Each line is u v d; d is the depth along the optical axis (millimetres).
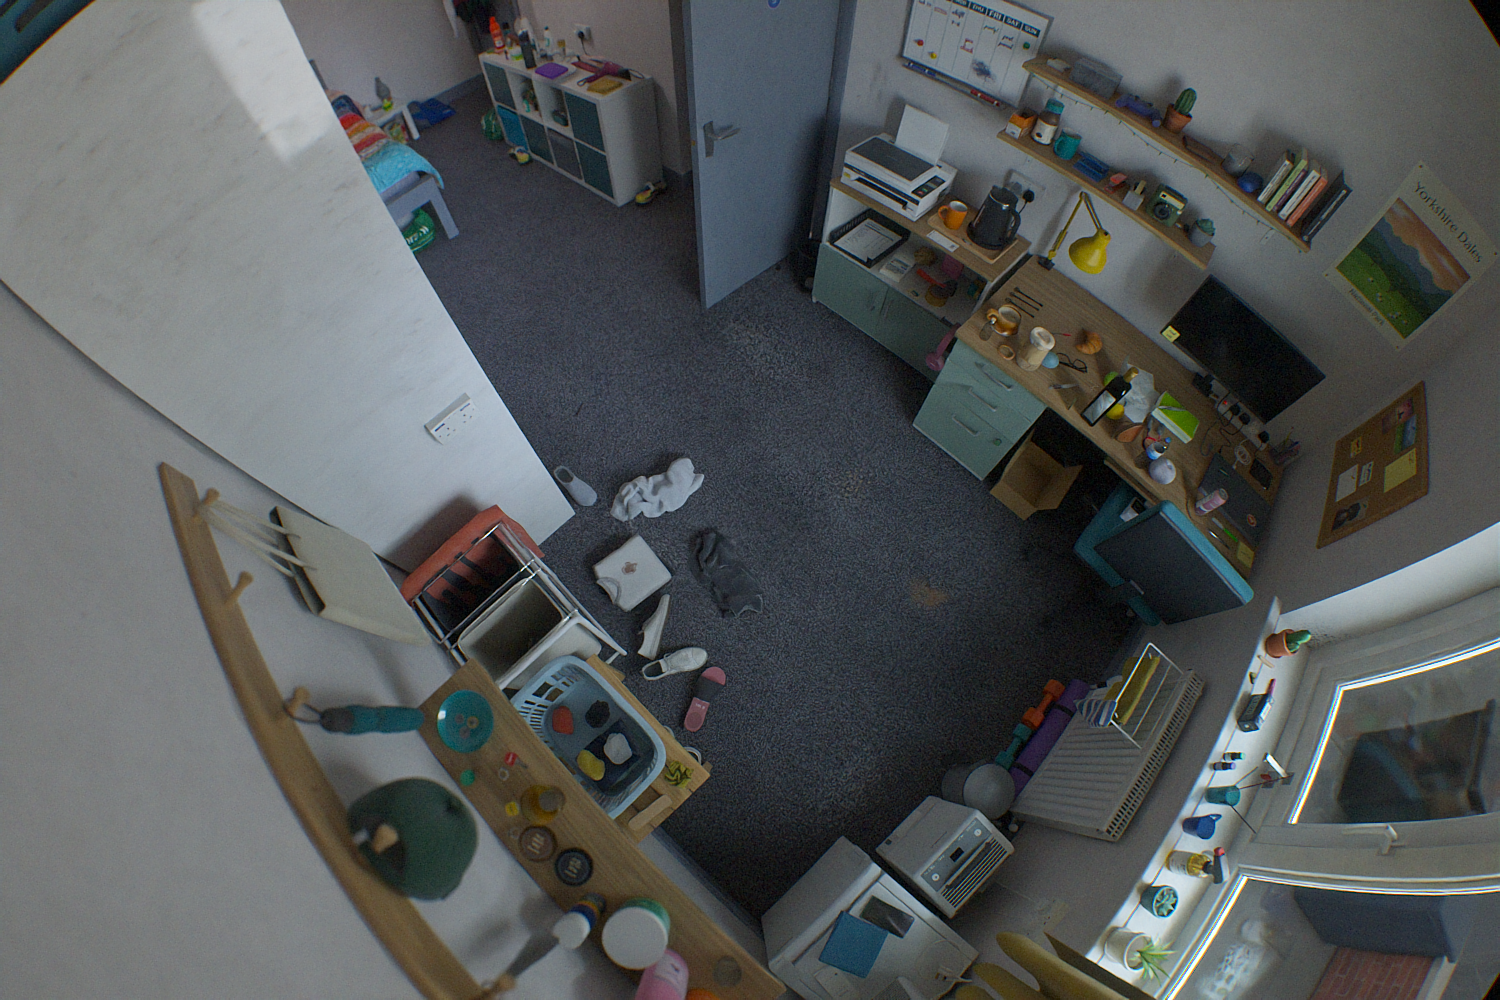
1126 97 1238
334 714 669
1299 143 964
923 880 1394
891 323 2525
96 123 394
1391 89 595
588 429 2567
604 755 1509
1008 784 1660
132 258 577
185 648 518
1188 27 989
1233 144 1146
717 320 2830
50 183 384
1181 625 1761
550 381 2692
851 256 2434
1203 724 1251
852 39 1888
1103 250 1540
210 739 457
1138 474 1619
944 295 2278
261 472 1064
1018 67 1512
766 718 2042
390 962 433
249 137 616
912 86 1887
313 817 504
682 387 2655
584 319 2851
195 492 754
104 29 306
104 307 578
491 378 2707
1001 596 2212
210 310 755
